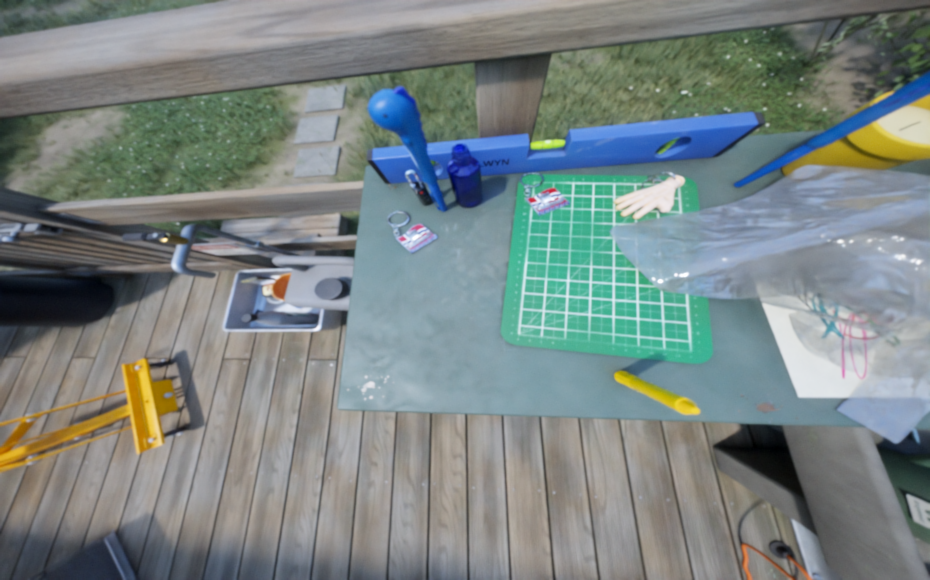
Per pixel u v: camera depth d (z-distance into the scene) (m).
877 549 0.437
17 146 2.463
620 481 0.796
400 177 0.310
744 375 0.223
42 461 1.025
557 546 0.769
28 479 1.011
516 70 0.207
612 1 0.156
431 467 0.866
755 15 0.164
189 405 1.021
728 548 0.725
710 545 0.731
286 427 0.955
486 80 0.215
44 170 2.254
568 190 0.290
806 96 1.630
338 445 0.918
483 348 0.255
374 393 0.254
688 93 1.728
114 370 1.104
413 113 0.157
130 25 0.205
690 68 1.749
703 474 0.778
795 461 0.551
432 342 0.262
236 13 0.192
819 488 0.512
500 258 0.280
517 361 0.248
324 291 0.538
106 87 0.211
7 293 0.953
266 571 0.834
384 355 0.264
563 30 0.172
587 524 0.776
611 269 0.259
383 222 0.310
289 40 0.178
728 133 0.246
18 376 1.149
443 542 0.804
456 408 0.242
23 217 0.492
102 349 1.139
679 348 0.232
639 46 1.936
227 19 0.191
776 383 0.219
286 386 0.999
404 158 0.274
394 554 0.808
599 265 0.262
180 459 0.966
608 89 1.867
